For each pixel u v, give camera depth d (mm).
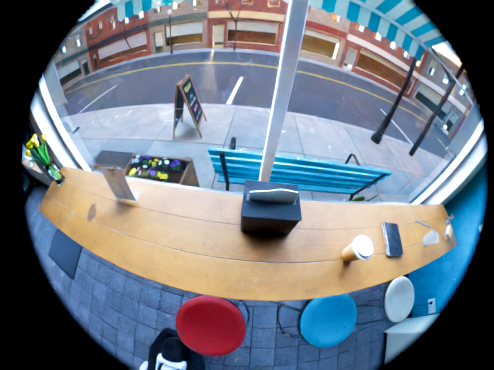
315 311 571
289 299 424
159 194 642
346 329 478
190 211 611
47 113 430
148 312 834
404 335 453
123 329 624
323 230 607
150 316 814
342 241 575
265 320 958
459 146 494
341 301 596
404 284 597
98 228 471
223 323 515
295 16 296
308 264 511
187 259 484
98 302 698
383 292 636
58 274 624
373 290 1086
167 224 559
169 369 379
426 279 771
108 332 524
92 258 975
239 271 481
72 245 951
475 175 466
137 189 640
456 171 622
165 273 435
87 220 475
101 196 576
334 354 673
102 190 598
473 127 344
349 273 482
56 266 669
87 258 949
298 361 668
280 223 494
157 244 499
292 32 336
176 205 620
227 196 679
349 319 517
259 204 498
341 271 489
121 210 556
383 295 616
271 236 579
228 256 513
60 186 535
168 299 968
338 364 579
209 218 602
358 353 620
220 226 586
